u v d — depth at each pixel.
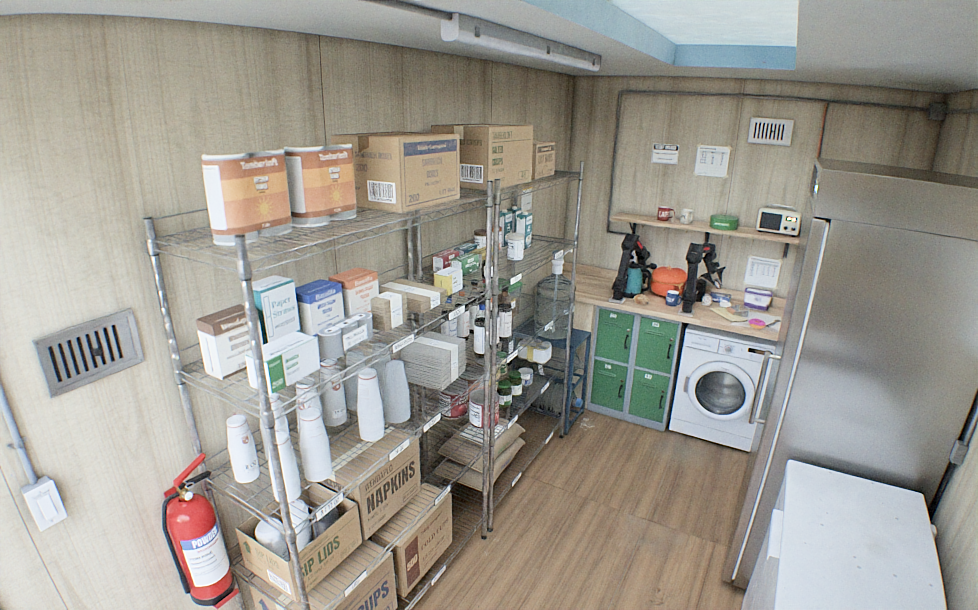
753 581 2.098
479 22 1.446
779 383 2.006
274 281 1.610
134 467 1.449
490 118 2.831
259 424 1.847
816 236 1.789
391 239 2.298
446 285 2.133
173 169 1.402
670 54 2.564
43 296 1.164
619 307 3.511
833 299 1.819
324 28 1.611
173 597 1.624
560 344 3.418
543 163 2.651
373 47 1.975
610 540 2.714
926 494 1.822
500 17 1.426
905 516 1.673
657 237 3.784
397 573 2.135
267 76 1.602
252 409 1.808
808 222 1.920
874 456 1.892
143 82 1.274
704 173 3.489
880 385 1.814
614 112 3.666
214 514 1.563
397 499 2.058
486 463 2.545
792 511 1.733
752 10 1.648
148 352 1.437
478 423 2.620
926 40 1.217
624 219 3.642
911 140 2.818
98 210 1.245
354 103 1.952
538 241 3.060
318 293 1.717
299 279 1.888
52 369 1.205
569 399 3.514
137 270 1.367
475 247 2.639
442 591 2.401
